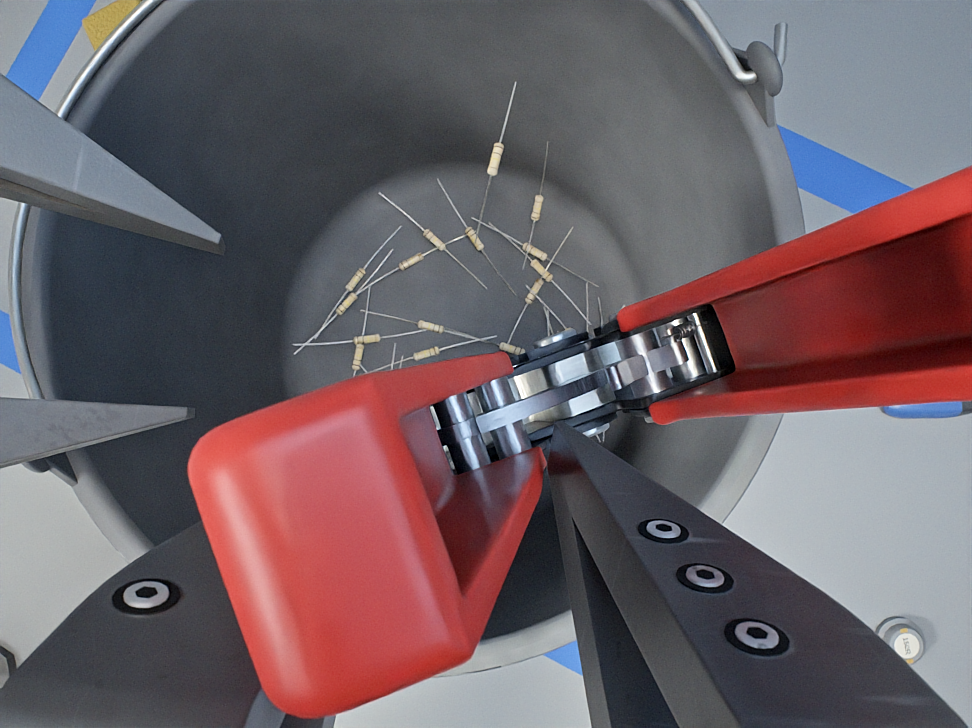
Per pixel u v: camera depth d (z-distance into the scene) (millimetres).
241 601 56
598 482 112
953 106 561
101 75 323
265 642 56
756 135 302
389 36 405
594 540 111
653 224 467
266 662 56
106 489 312
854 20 571
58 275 327
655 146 402
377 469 56
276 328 552
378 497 56
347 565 55
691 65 320
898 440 545
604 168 479
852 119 565
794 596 86
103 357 353
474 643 59
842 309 113
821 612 83
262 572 55
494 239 569
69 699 63
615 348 197
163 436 379
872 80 567
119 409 119
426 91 464
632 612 94
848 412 549
